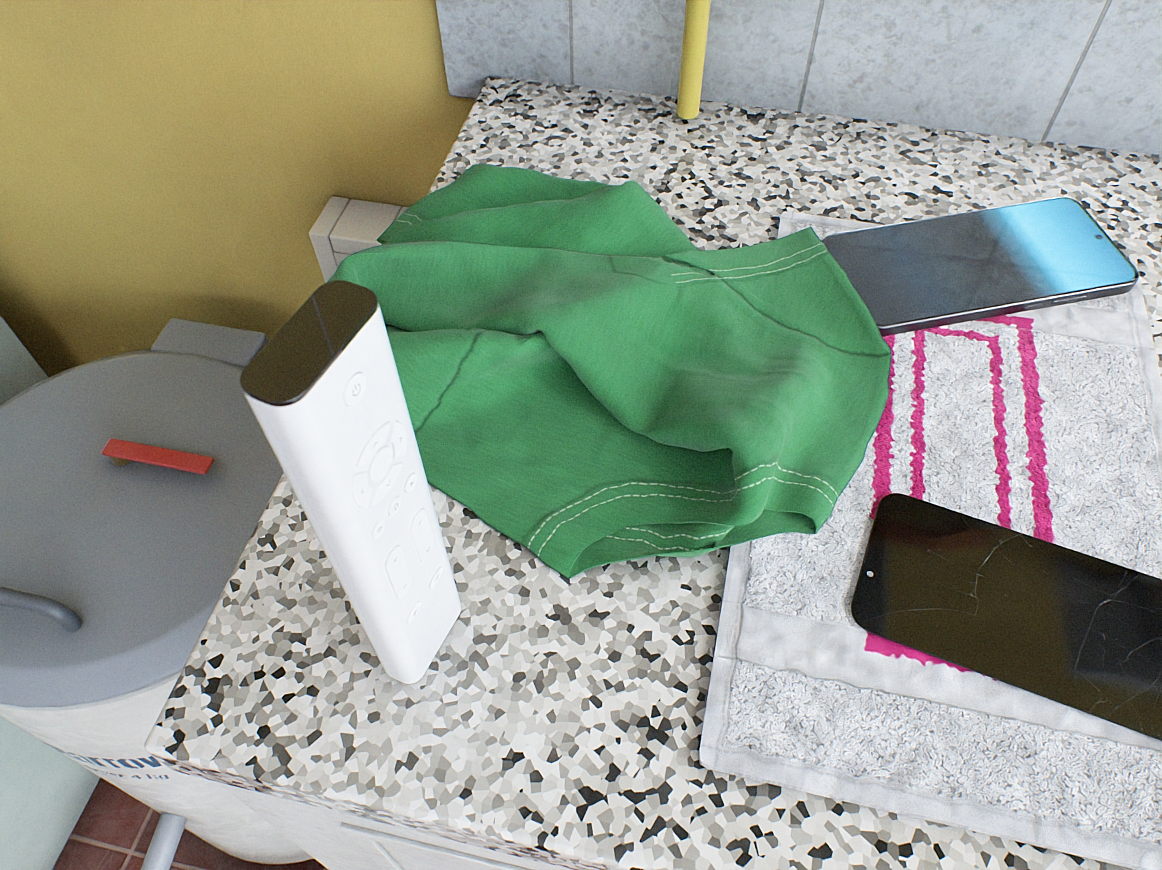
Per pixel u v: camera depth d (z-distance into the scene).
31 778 1.045
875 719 0.323
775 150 0.536
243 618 0.354
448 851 0.379
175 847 0.881
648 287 0.433
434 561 0.307
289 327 0.209
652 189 0.515
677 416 0.388
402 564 0.280
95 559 0.663
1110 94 0.508
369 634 0.304
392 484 0.253
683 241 0.470
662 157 0.533
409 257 0.439
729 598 0.353
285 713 0.331
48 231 0.840
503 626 0.351
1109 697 0.324
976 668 0.331
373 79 0.622
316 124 0.665
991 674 0.330
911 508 0.374
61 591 0.648
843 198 0.508
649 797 0.311
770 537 0.369
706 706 0.328
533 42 0.563
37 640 0.627
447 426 0.408
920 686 0.330
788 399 0.382
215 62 0.640
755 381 0.397
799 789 0.311
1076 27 0.483
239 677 0.339
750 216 0.499
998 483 0.384
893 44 0.513
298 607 0.357
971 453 0.394
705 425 0.372
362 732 0.326
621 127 0.552
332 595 0.360
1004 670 0.331
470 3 0.551
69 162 0.758
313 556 0.371
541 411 0.413
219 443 0.728
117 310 0.919
